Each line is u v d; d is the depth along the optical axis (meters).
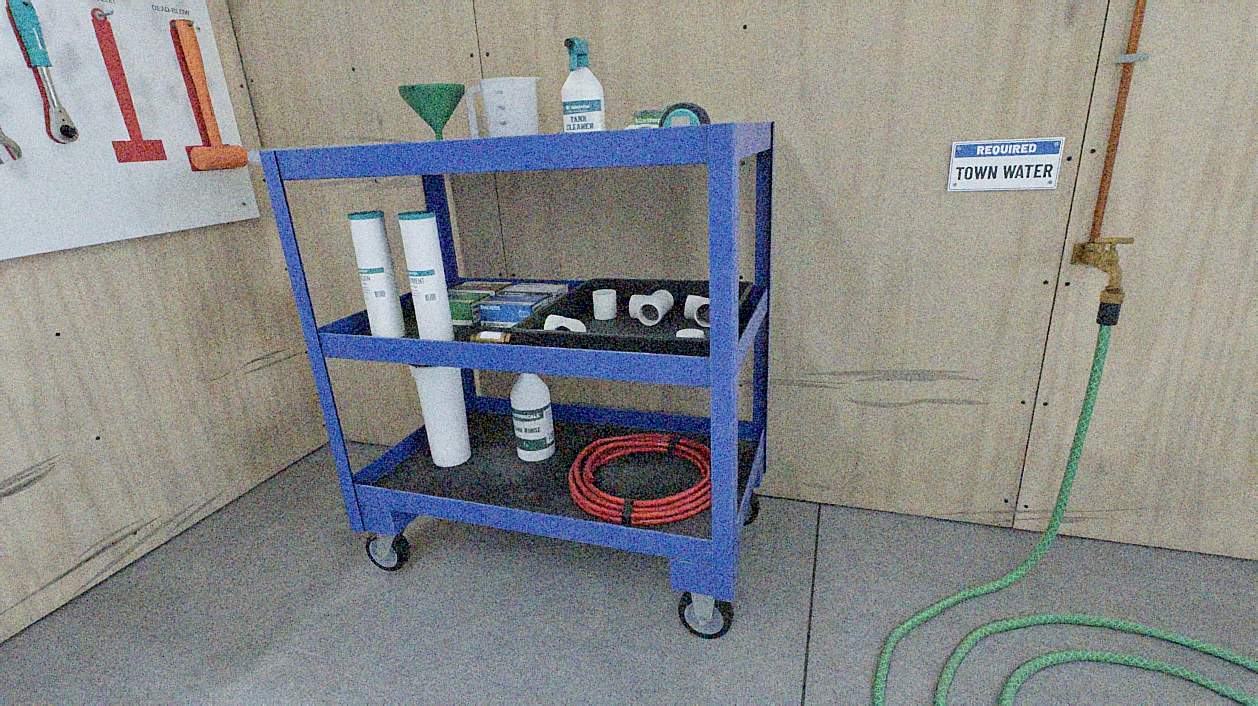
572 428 1.521
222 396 1.619
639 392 1.564
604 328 1.205
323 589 1.316
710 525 1.120
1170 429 1.207
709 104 1.278
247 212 1.630
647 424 1.496
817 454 1.464
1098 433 1.251
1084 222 1.138
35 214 1.204
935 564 1.284
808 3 1.162
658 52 1.276
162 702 1.065
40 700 1.083
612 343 0.991
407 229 1.072
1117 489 1.275
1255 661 1.002
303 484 1.735
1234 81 1.007
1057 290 1.189
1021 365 1.254
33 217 1.202
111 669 1.140
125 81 1.339
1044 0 1.049
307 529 1.527
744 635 1.133
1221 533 1.240
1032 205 1.155
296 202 1.712
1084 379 1.226
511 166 0.899
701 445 1.340
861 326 1.331
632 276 1.463
